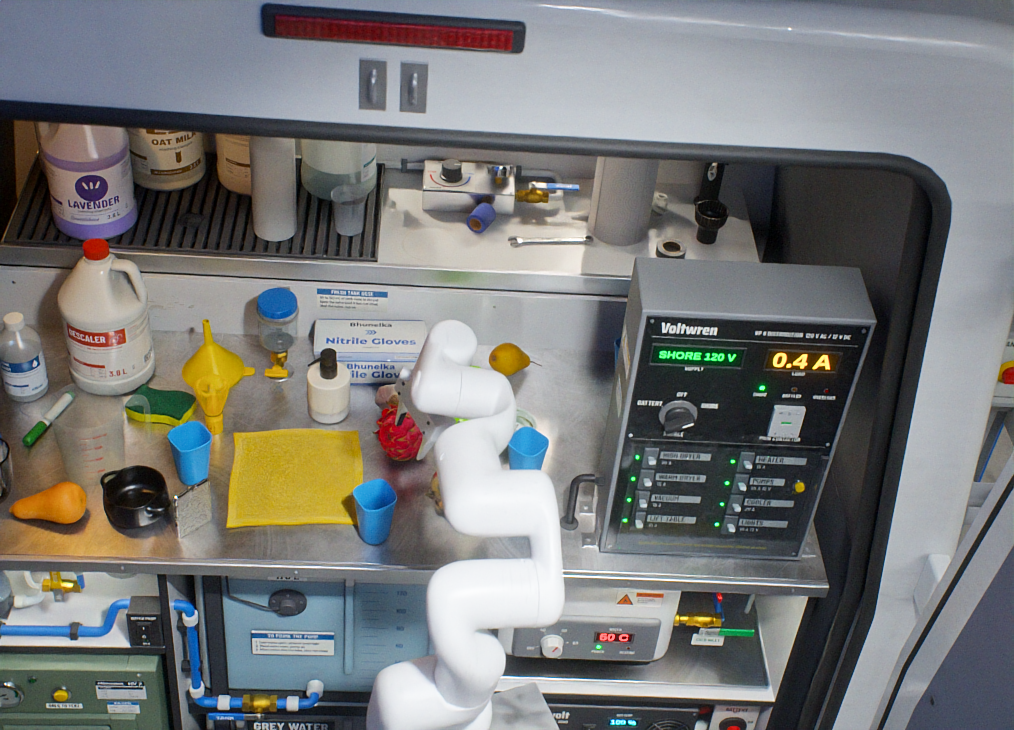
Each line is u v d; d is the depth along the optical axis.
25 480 2.477
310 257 2.724
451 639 1.753
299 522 2.446
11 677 2.574
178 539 2.405
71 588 2.505
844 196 2.393
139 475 2.462
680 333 2.130
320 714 2.811
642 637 2.645
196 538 2.409
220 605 2.609
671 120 1.733
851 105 1.727
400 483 2.539
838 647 2.482
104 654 2.595
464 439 1.876
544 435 2.516
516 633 2.633
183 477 2.478
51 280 2.709
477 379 2.026
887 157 1.764
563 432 2.670
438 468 1.876
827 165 1.763
